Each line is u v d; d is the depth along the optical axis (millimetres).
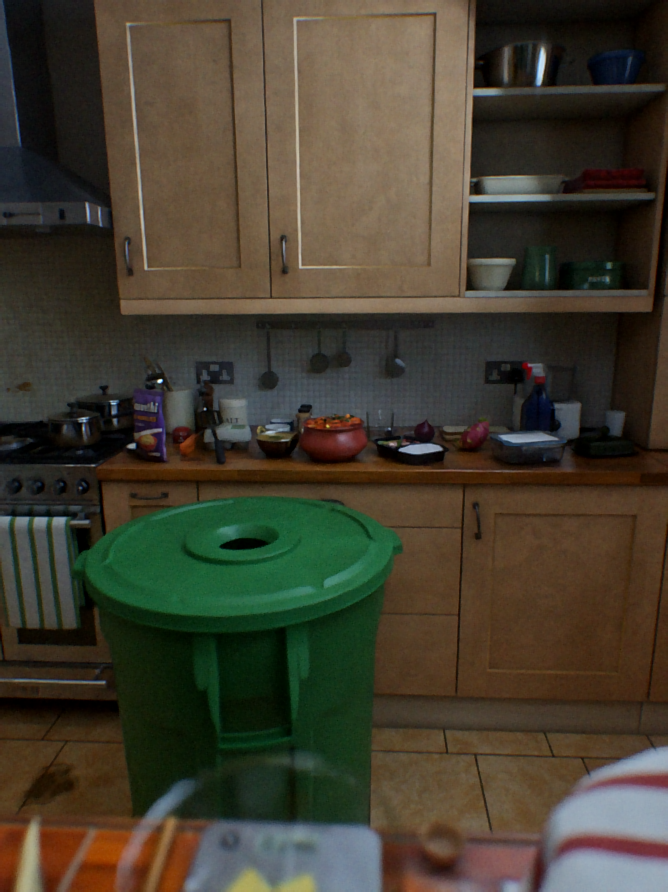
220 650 1183
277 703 1250
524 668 2022
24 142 2081
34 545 1930
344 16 1859
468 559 1940
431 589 1970
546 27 2115
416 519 1920
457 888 571
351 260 2019
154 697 1246
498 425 2442
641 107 2037
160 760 1310
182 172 1987
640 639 1969
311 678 1252
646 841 454
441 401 2433
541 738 2077
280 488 1921
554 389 2399
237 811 1297
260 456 2037
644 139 2017
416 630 2004
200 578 1294
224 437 2102
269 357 2402
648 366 2069
